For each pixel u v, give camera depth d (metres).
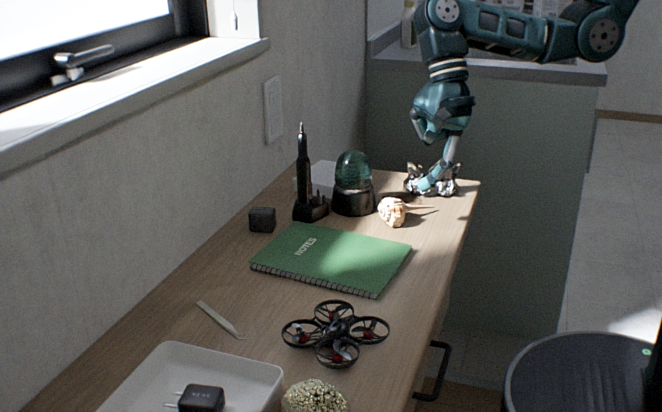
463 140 1.731
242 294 0.857
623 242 2.475
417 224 1.041
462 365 1.820
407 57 1.735
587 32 0.936
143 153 0.818
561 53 0.955
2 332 0.621
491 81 1.637
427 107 0.921
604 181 3.047
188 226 0.950
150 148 0.831
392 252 0.932
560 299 1.828
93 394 0.675
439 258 0.937
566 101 1.591
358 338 0.763
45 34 0.803
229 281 0.888
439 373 0.792
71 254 0.709
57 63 0.797
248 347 0.750
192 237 0.966
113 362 0.726
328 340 0.726
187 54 0.972
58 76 0.795
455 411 1.649
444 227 1.029
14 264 0.627
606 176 3.105
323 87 1.440
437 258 0.937
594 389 1.353
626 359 1.444
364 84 1.754
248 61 1.068
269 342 0.759
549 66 1.617
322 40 1.394
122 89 0.779
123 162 0.780
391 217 1.016
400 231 1.019
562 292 1.817
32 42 0.783
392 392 0.674
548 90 1.595
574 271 2.283
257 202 1.132
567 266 1.778
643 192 2.918
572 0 2.444
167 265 0.908
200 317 0.808
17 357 0.645
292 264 0.906
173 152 0.885
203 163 0.969
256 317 0.807
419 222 1.047
